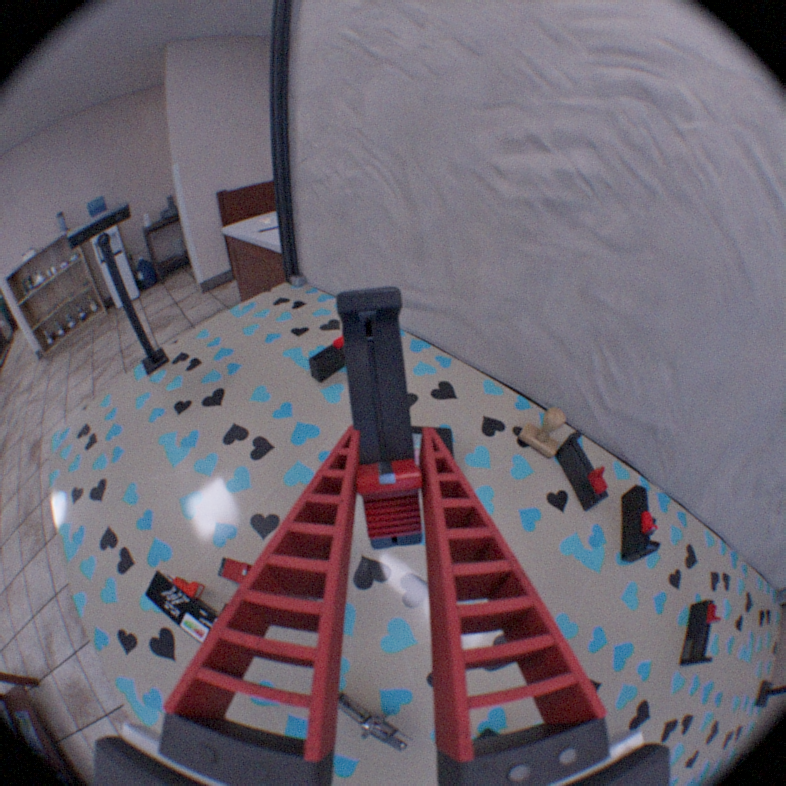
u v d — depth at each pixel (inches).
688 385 10.01
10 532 21.93
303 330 22.35
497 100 8.41
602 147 7.12
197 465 13.88
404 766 4.97
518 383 18.75
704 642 5.13
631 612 8.84
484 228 13.90
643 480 14.25
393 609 10.16
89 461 12.61
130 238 82.78
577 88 5.64
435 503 3.25
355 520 12.83
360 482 3.74
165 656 6.82
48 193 35.07
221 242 84.80
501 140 9.93
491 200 12.57
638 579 10.01
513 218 12.43
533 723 5.95
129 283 86.26
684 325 8.92
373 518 4.21
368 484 3.74
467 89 8.66
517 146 9.66
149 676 5.75
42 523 28.45
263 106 58.84
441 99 9.77
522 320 15.84
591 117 6.37
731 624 5.47
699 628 6.03
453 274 17.17
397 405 4.52
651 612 8.50
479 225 14.00
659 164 5.76
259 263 50.79
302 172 18.96
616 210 8.69
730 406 8.15
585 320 13.15
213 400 17.08
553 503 13.55
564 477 14.61
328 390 18.16
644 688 5.49
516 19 4.05
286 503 13.10
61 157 30.09
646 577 9.98
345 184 17.58
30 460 36.82
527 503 13.60
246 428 15.84
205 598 9.35
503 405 18.09
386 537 4.62
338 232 21.15
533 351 16.60
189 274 105.03
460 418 17.21
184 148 51.59
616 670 6.85
